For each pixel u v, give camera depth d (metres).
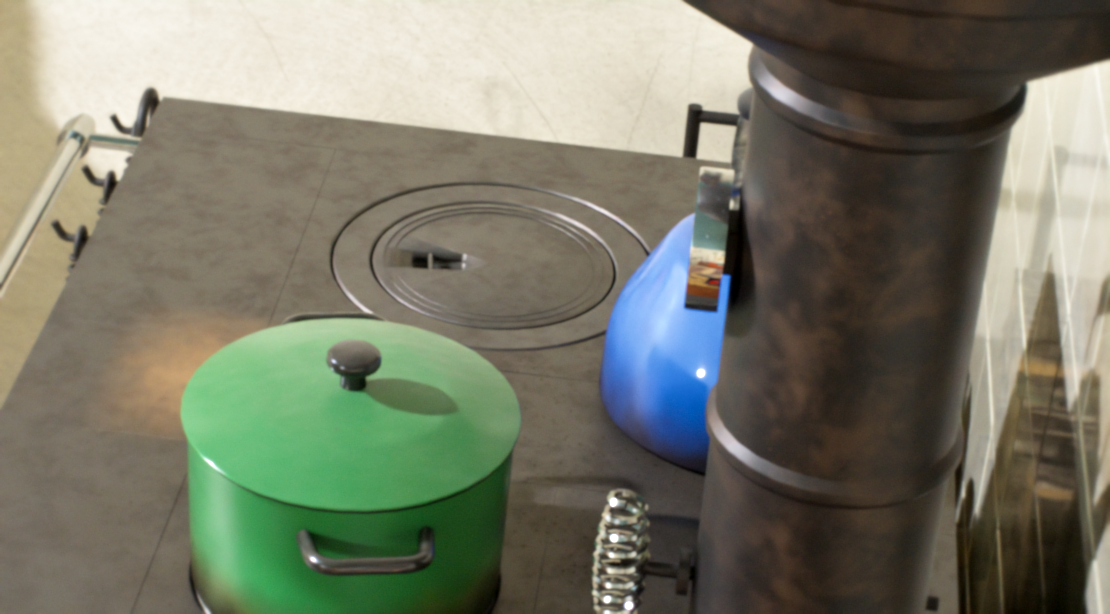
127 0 2.810
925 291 1.219
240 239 1.929
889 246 1.202
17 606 1.557
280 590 1.505
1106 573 1.659
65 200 2.944
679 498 1.695
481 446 1.515
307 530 1.476
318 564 1.445
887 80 1.113
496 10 2.768
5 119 2.900
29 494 1.650
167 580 1.587
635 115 2.811
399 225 1.963
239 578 1.517
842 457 1.262
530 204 2.003
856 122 1.171
